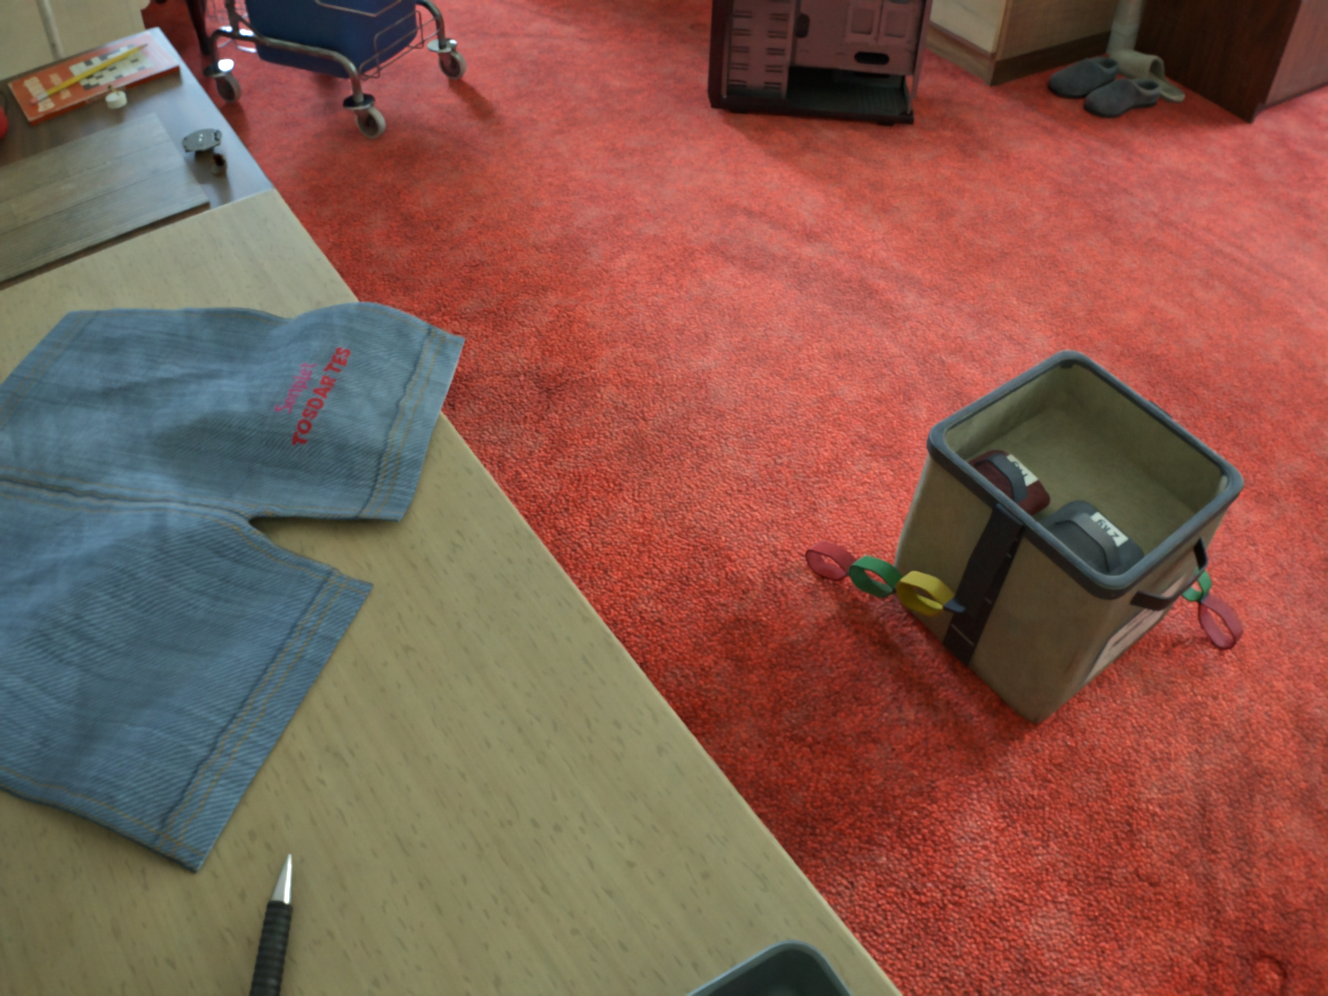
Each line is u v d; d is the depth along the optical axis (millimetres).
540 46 2633
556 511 1589
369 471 469
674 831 364
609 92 2463
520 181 2192
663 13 2782
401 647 413
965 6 2469
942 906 1189
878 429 1715
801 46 2298
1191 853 1224
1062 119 2452
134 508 447
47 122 1147
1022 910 1183
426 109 2406
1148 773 1301
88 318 545
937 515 1322
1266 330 1925
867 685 1394
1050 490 1353
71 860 347
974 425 1332
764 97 2394
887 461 1668
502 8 2800
